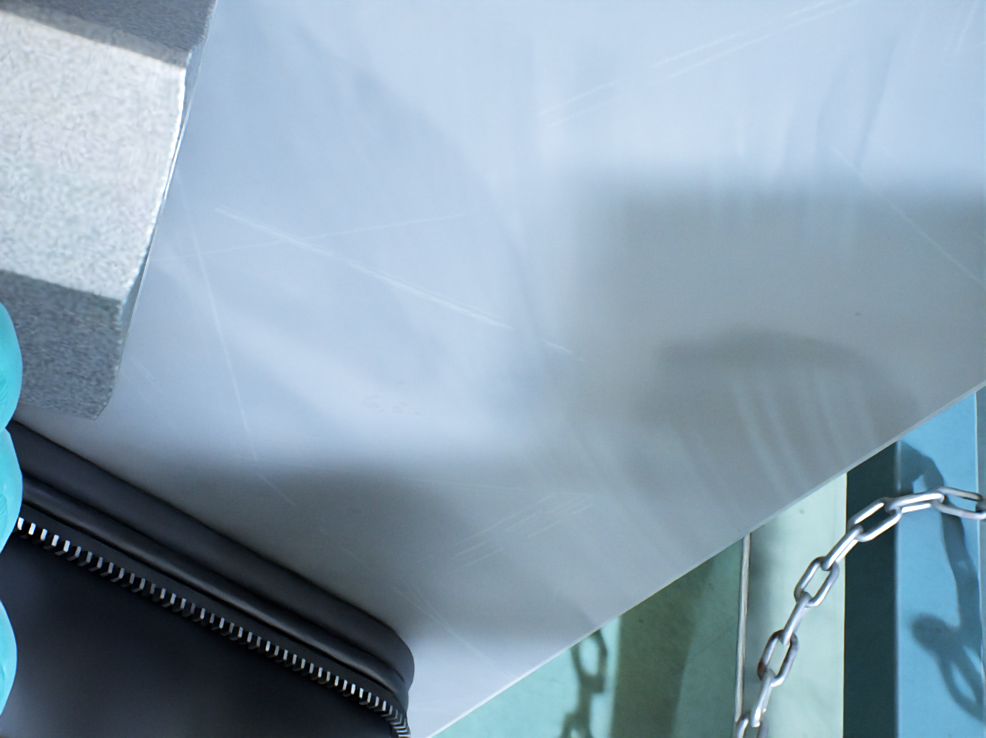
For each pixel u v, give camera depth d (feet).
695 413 1.023
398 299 0.951
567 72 0.762
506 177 0.837
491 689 1.519
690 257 0.877
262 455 1.153
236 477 1.190
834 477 1.075
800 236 0.849
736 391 0.993
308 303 0.968
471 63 0.765
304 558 1.306
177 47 0.650
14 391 0.432
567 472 1.116
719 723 2.815
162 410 1.112
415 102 0.794
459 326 0.969
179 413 1.113
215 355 1.037
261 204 0.886
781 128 0.777
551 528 1.198
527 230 0.875
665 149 0.801
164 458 1.177
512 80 0.771
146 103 0.644
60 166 0.639
